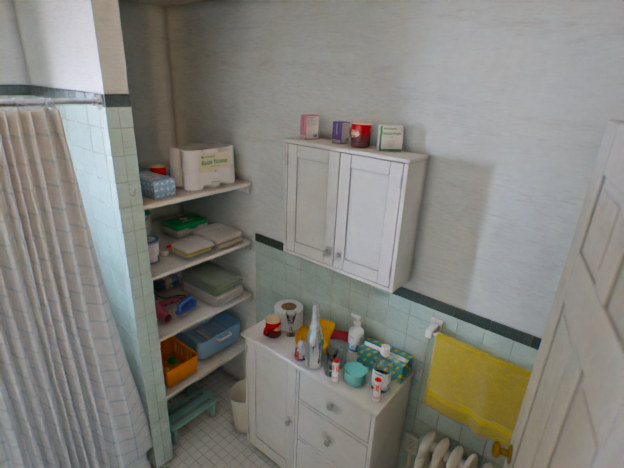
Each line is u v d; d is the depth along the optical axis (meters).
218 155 2.139
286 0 1.832
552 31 1.247
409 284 1.819
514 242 1.484
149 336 1.998
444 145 1.552
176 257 2.176
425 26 1.480
